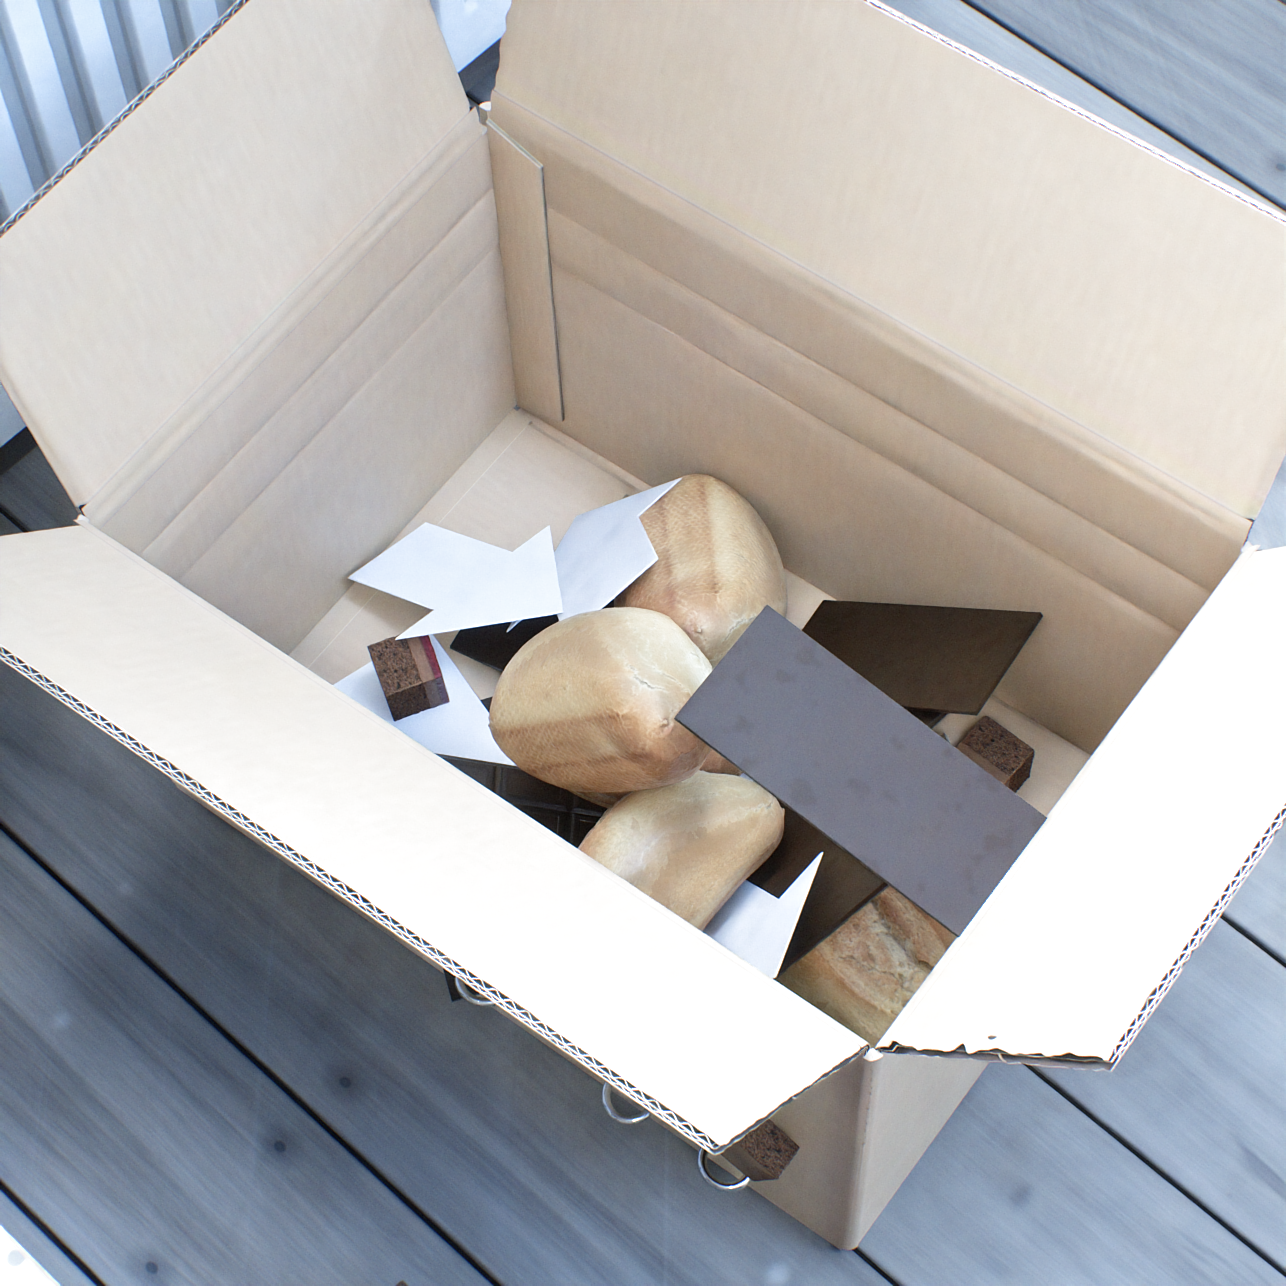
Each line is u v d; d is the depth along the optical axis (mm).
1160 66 1896
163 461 1432
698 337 1561
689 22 1415
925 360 1437
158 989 1586
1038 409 1409
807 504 1626
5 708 1676
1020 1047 1168
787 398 1551
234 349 1439
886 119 1375
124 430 1399
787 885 1498
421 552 1690
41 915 1610
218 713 1258
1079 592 1508
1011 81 1323
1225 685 1283
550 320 1650
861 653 1620
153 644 1295
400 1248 1509
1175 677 1324
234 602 1581
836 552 1648
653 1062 1141
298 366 1496
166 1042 1570
